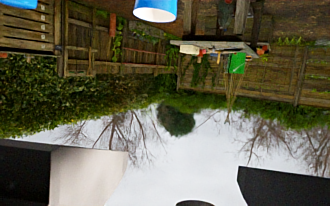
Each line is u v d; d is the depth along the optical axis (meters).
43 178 0.068
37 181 0.068
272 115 7.372
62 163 0.074
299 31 4.721
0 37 2.800
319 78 6.018
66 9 3.535
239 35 1.633
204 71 7.543
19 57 4.407
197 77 7.710
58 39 3.494
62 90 5.394
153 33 5.671
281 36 5.542
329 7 2.948
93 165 0.095
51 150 0.067
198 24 4.854
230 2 1.936
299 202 0.081
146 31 5.377
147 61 6.150
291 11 3.266
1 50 2.917
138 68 5.811
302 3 2.875
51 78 5.309
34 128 4.984
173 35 7.008
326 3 2.803
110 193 0.117
